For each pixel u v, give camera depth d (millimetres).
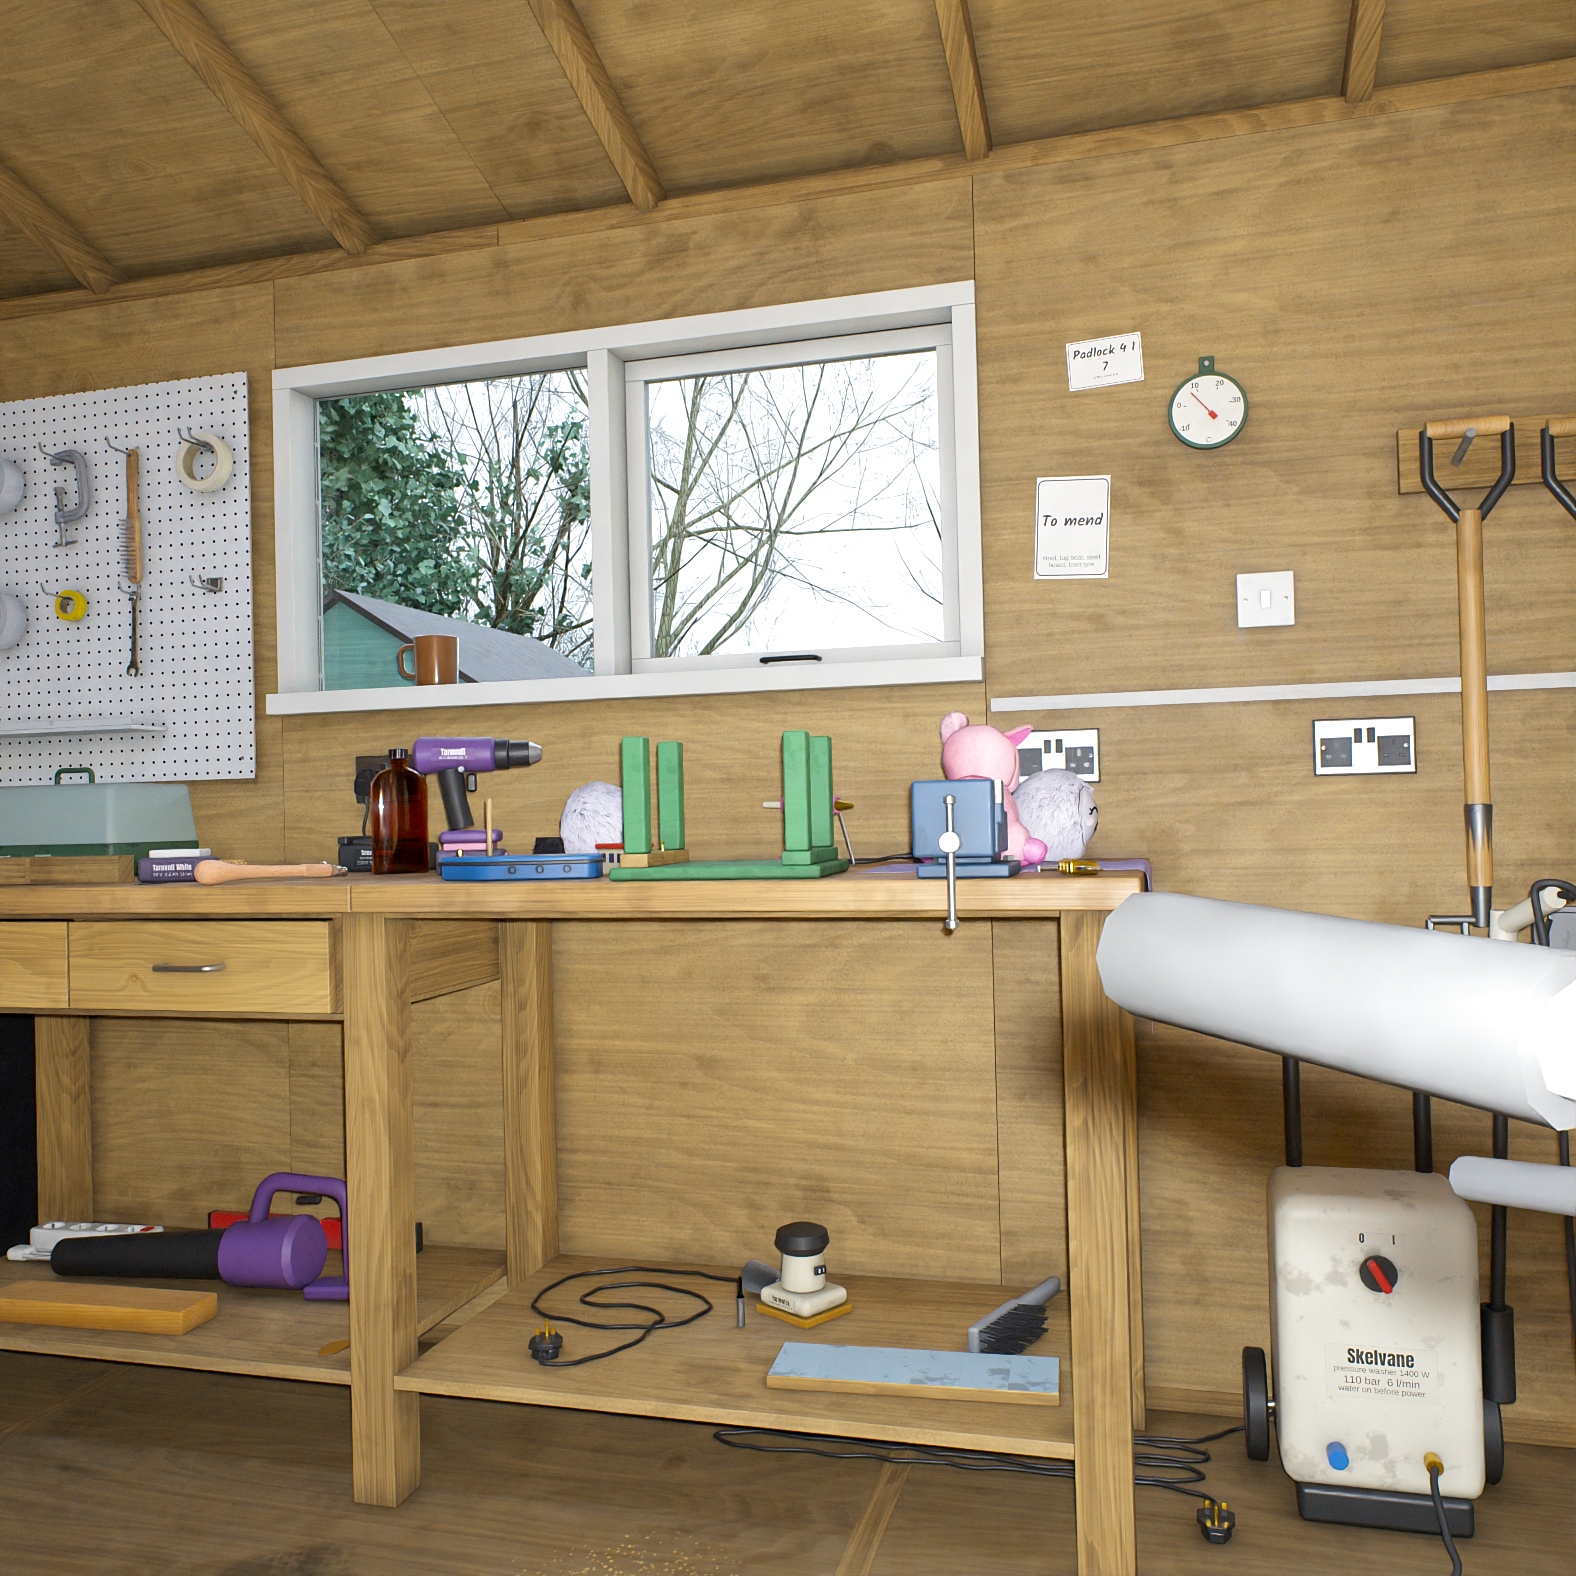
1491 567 2123
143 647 2776
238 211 2671
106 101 2422
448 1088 2608
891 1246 2374
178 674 2753
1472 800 2018
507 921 2486
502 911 1919
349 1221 2015
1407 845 2154
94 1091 2830
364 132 2455
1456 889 2134
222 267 2817
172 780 2755
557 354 2543
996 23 2156
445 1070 2610
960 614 2335
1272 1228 1975
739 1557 1838
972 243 2346
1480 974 248
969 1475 2048
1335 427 2186
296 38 2266
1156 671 2259
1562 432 2025
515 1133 2480
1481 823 2010
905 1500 1978
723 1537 1890
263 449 2728
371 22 2226
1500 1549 1813
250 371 2738
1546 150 2106
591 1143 2528
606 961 2522
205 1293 2251
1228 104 2279
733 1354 2042
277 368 2721
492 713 2588
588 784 2336
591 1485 2045
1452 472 2117
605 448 2515
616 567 2530
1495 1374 1868
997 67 2236
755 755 2446
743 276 2457
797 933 2423
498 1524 1939
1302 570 2198
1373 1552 1813
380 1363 2000
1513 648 2114
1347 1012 269
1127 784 2270
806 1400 1877
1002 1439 1754
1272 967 289
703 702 2473
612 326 2513
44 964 2147
